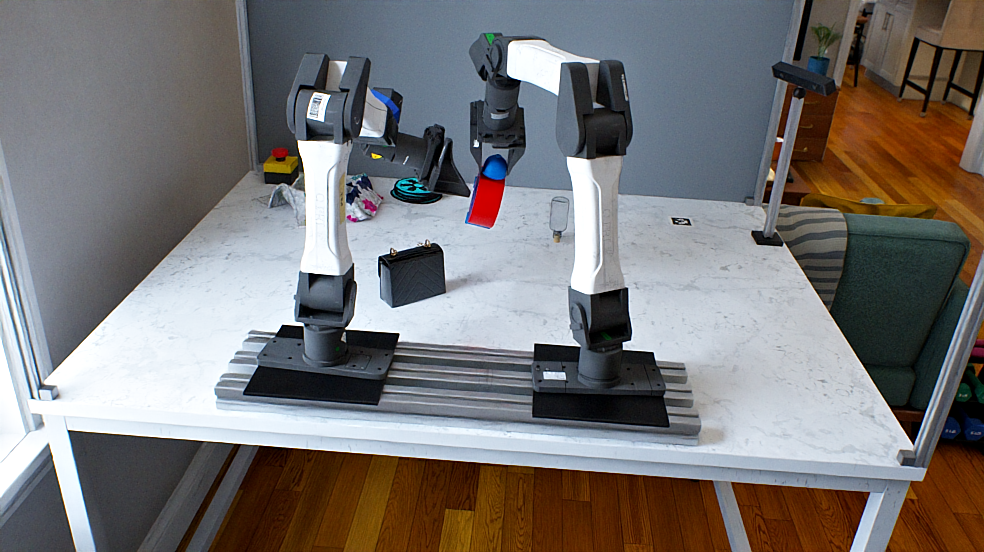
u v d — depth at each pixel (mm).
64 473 1273
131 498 1867
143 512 1935
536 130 2039
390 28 1945
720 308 1573
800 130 4807
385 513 2268
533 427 1187
